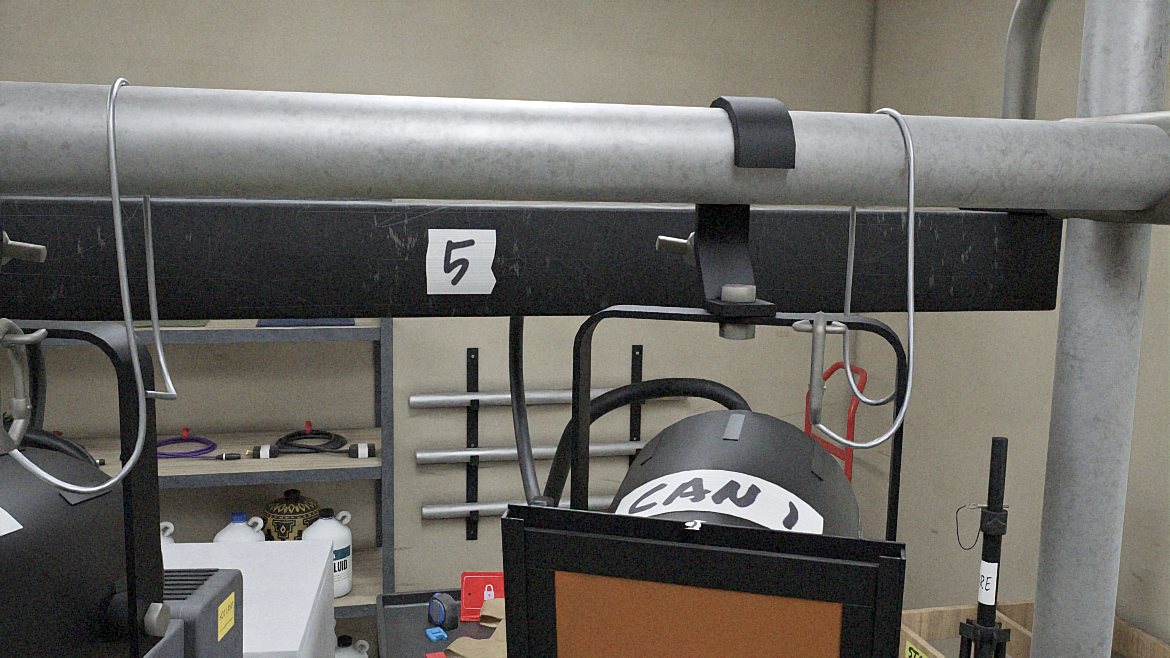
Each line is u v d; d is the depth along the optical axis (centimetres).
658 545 42.5
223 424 346.2
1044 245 73.5
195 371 341.7
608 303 66.7
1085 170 55.2
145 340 288.8
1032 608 267.6
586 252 65.9
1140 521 255.9
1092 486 65.3
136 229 59.5
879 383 378.8
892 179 52.9
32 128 43.3
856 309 70.8
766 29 370.3
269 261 61.5
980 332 318.7
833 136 51.9
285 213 61.3
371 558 351.7
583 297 66.2
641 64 361.6
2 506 43.6
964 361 327.1
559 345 369.2
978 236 72.2
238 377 345.1
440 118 47.5
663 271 67.2
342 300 62.8
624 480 57.8
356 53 339.2
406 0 340.5
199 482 297.7
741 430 55.6
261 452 314.5
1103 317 63.9
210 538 350.5
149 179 45.2
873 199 53.8
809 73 376.4
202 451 319.0
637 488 51.9
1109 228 63.2
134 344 44.7
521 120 48.3
